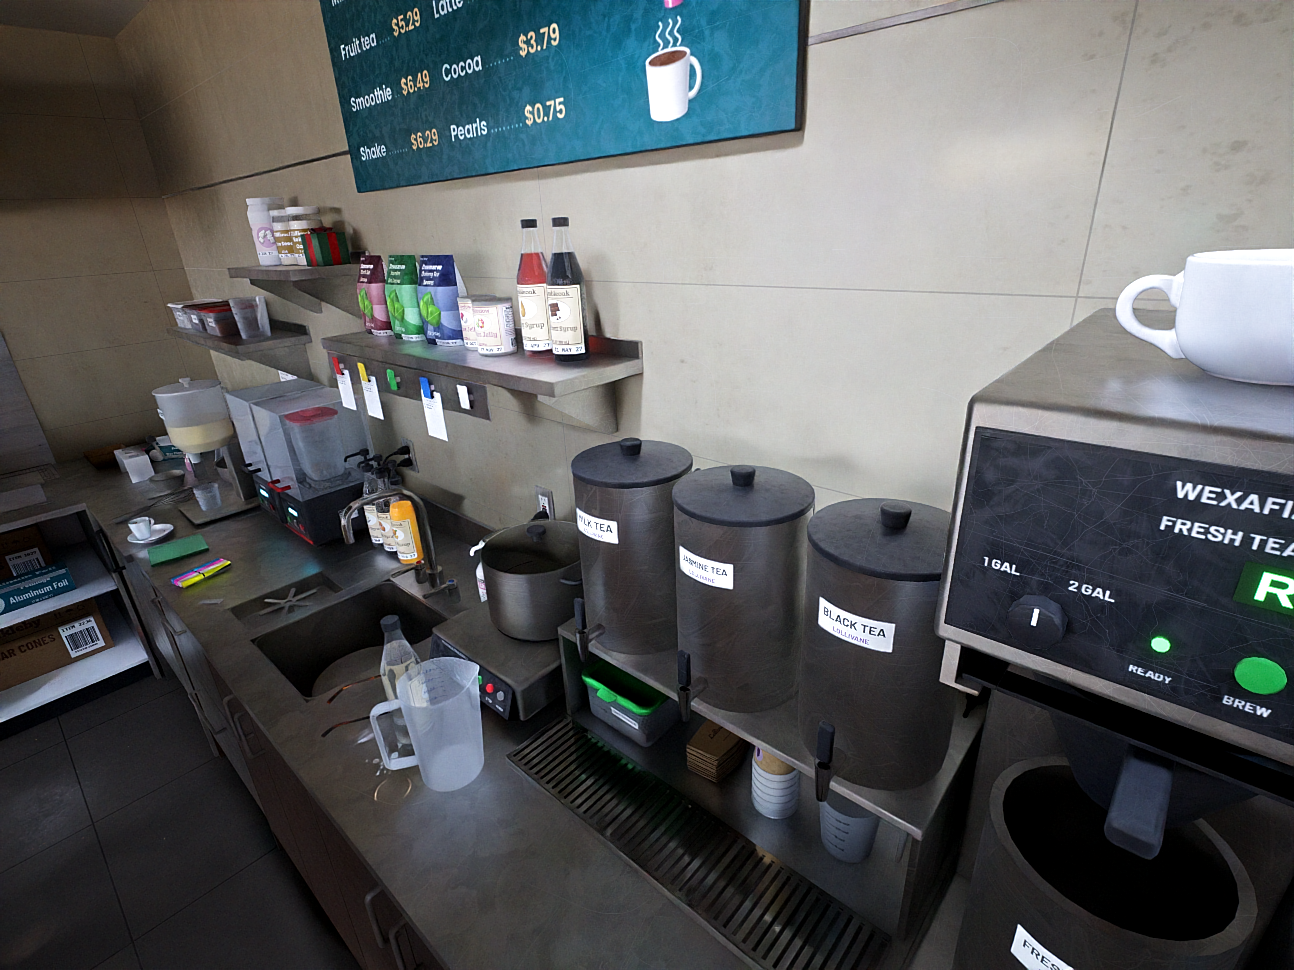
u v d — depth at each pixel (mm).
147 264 3133
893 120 851
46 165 2798
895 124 851
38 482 2536
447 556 1981
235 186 2454
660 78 1042
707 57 976
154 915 1886
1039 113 745
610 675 1277
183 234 3082
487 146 1377
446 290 1478
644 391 1322
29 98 2714
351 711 1358
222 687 1727
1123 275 740
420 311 1558
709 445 1249
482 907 952
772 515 873
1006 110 765
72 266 2934
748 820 1067
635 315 1272
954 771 878
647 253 1202
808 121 926
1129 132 697
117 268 3053
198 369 3389
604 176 1213
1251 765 422
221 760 2440
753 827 1054
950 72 791
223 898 1926
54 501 2572
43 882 2002
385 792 1157
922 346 918
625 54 1072
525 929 919
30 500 2528
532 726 1292
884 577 730
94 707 2757
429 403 1450
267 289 2128
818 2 867
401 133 1575
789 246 1006
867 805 842
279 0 1807
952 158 819
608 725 1284
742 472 934
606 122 1143
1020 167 773
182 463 2948
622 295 1279
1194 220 685
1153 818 396
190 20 2255
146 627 2797
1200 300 421
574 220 1302
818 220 962
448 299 1485
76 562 2960
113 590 3040
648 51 1041
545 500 1684
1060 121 734
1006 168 783
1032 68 736
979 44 762
